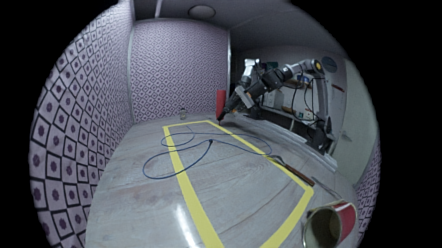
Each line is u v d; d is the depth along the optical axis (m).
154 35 0.349
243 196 0.190
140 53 0.415
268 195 0.186
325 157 0.250
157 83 0.643
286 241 0.097
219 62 0.722
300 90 0.785
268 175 0.238
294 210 0.143
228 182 0.223
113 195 0.168
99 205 0.135
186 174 0.243
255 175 0.240
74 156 0.100
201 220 0.150
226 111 0.474
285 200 0.168
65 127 0.062
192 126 0.564
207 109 0.967
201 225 0.143
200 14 0.301
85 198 0.113
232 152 0.331
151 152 0.327
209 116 0.810
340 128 0.409
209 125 0.582
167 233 0.127
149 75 0.573
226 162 0.285
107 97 0.258
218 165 0.274
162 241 0.114
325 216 0.084
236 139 0.421
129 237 0.106
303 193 0.173
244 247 0.108
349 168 0.296
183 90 0.771
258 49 0.963
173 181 0.223
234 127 0.568
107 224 0.109
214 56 0.669
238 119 0.765
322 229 0.076
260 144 0.391
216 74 0.791
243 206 0.171
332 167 0.216
